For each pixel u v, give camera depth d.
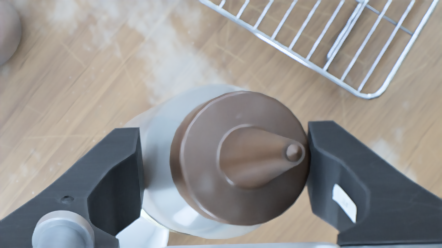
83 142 0.578
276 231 0.565
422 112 0.539
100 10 0.565
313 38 0.545
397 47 0.536
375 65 0.512
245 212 0.254
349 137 0.252
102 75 0.570
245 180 0.244
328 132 0.257
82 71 0.572
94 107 0.574
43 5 0.571
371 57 0.540
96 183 0.245
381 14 0.508
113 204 0.259
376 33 0.537
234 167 0.243
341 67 0.544
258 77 0.554
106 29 0.566
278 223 0.564
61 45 0.572
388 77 0.512
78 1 0.566
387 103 0.542
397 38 0.535
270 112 0.254
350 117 0.547
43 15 0.571
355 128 0.548
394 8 0.533
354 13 0.534
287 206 0.256
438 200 0.212
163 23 0.559
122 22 0.564
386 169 0.231
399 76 0.538
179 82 0.563
